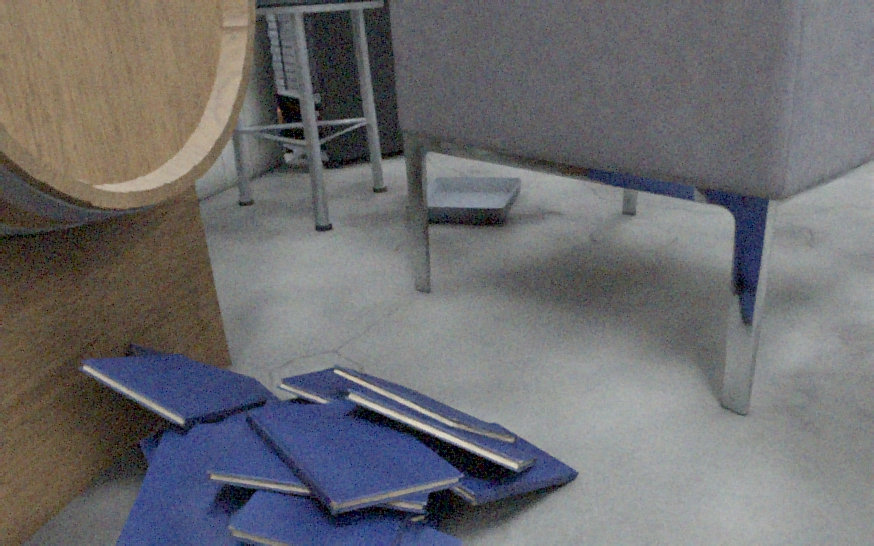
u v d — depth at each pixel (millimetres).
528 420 976
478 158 1173
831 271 1421
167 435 749
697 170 882
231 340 1236
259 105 2319
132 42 739
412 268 1520
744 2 770
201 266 1063
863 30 833
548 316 1277
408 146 1287
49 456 816
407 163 1305
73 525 813
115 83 723
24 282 766
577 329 1226
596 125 966
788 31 749
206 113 866
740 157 837
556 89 994
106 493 865
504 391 1048
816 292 1330
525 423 970
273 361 1160
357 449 694
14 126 612
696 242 1602
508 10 1007
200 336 1074
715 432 936
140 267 940
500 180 2020
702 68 832
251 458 671
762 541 753
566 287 1395
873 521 770
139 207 738
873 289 1334
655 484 845
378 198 2033
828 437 915
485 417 987
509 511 811
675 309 1285
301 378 894
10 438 762
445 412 776
